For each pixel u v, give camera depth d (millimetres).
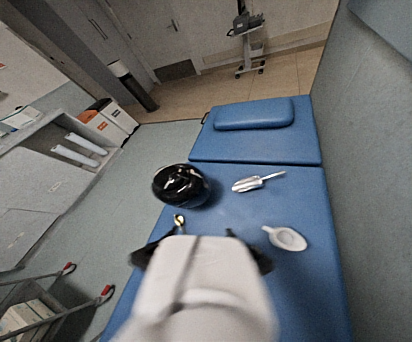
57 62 2366
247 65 2399
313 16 2041
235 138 792
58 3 1972
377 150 453
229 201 575
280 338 331
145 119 2628
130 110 3161
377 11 469
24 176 1261
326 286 359
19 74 1497
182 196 418
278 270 404
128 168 1847
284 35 2280
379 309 399
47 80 1684
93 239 1325
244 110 820
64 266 1242
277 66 2358
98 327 900
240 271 123
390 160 402
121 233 1275
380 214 422
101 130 1954
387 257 387
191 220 573
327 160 835
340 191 660
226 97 2228
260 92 2024
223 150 762
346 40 720
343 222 615
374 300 418
